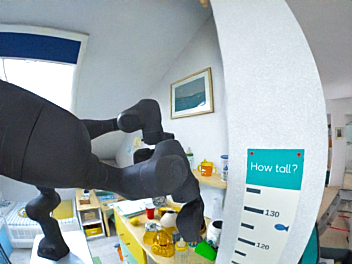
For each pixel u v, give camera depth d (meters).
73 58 0.719
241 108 0.291
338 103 1.790
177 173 0.276
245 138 0.282
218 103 0.779
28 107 0.079
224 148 0.739
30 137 0.077
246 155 0.278
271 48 0.222
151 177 0.254
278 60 0.214
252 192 0.255
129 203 0.974
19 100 0.071
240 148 0.290
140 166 0.289
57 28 0.479
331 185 1.825
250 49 0.263
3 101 0.055
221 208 0.715
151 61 1.057
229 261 0.260
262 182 0.241
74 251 0.452
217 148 0.775
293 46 0.181
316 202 0.143
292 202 0.182
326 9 0.321
